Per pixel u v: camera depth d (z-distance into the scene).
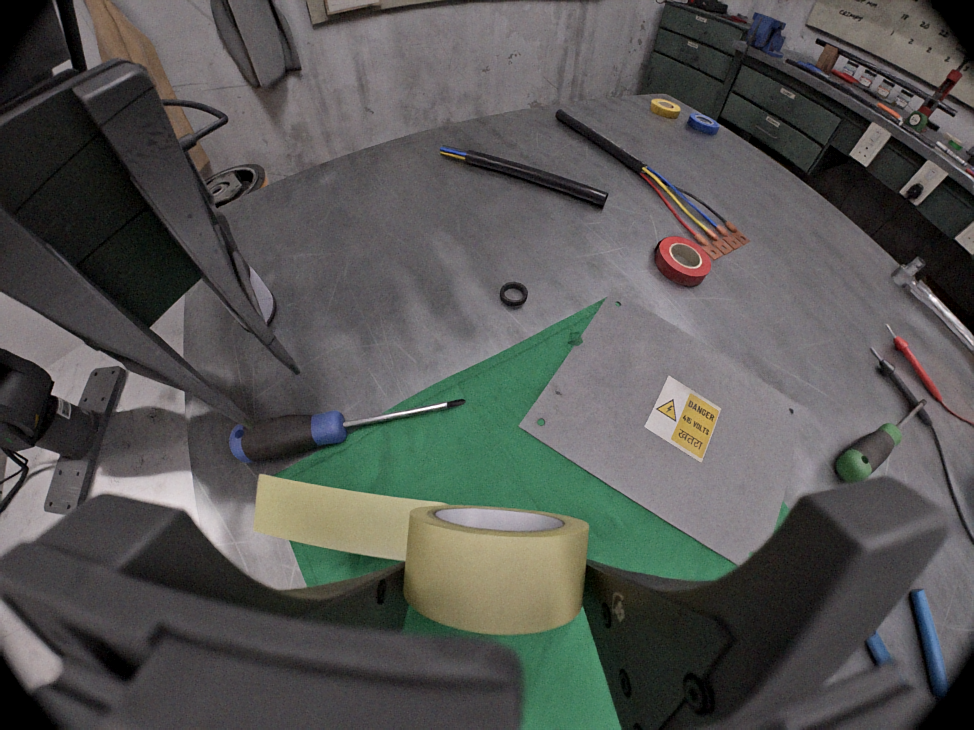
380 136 1.599
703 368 0.306
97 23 0.596
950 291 1.132
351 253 0.387
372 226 0.411
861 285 0.380
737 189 0.478
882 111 0.801
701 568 0.222
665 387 0.296
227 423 0.282
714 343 0.325
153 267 0.115
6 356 0.192
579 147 0.515
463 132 0.538
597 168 0.481
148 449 0.300
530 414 0.286
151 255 0.111
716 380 0.299
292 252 0.392
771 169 0.530
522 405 0.293
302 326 0.336
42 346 0.537
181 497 0.278
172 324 0.387
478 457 0.271
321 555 0.230
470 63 1.480
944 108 0.704
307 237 0.405
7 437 0.193
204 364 0.313
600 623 0.095
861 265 0.403
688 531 0.234
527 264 0.375
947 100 0.830
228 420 0.283
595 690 0.183
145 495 0.275
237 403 0.292
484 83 1.607
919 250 1.220
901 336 0.334
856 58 0.888
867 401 0.287
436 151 0.504
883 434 0.240
